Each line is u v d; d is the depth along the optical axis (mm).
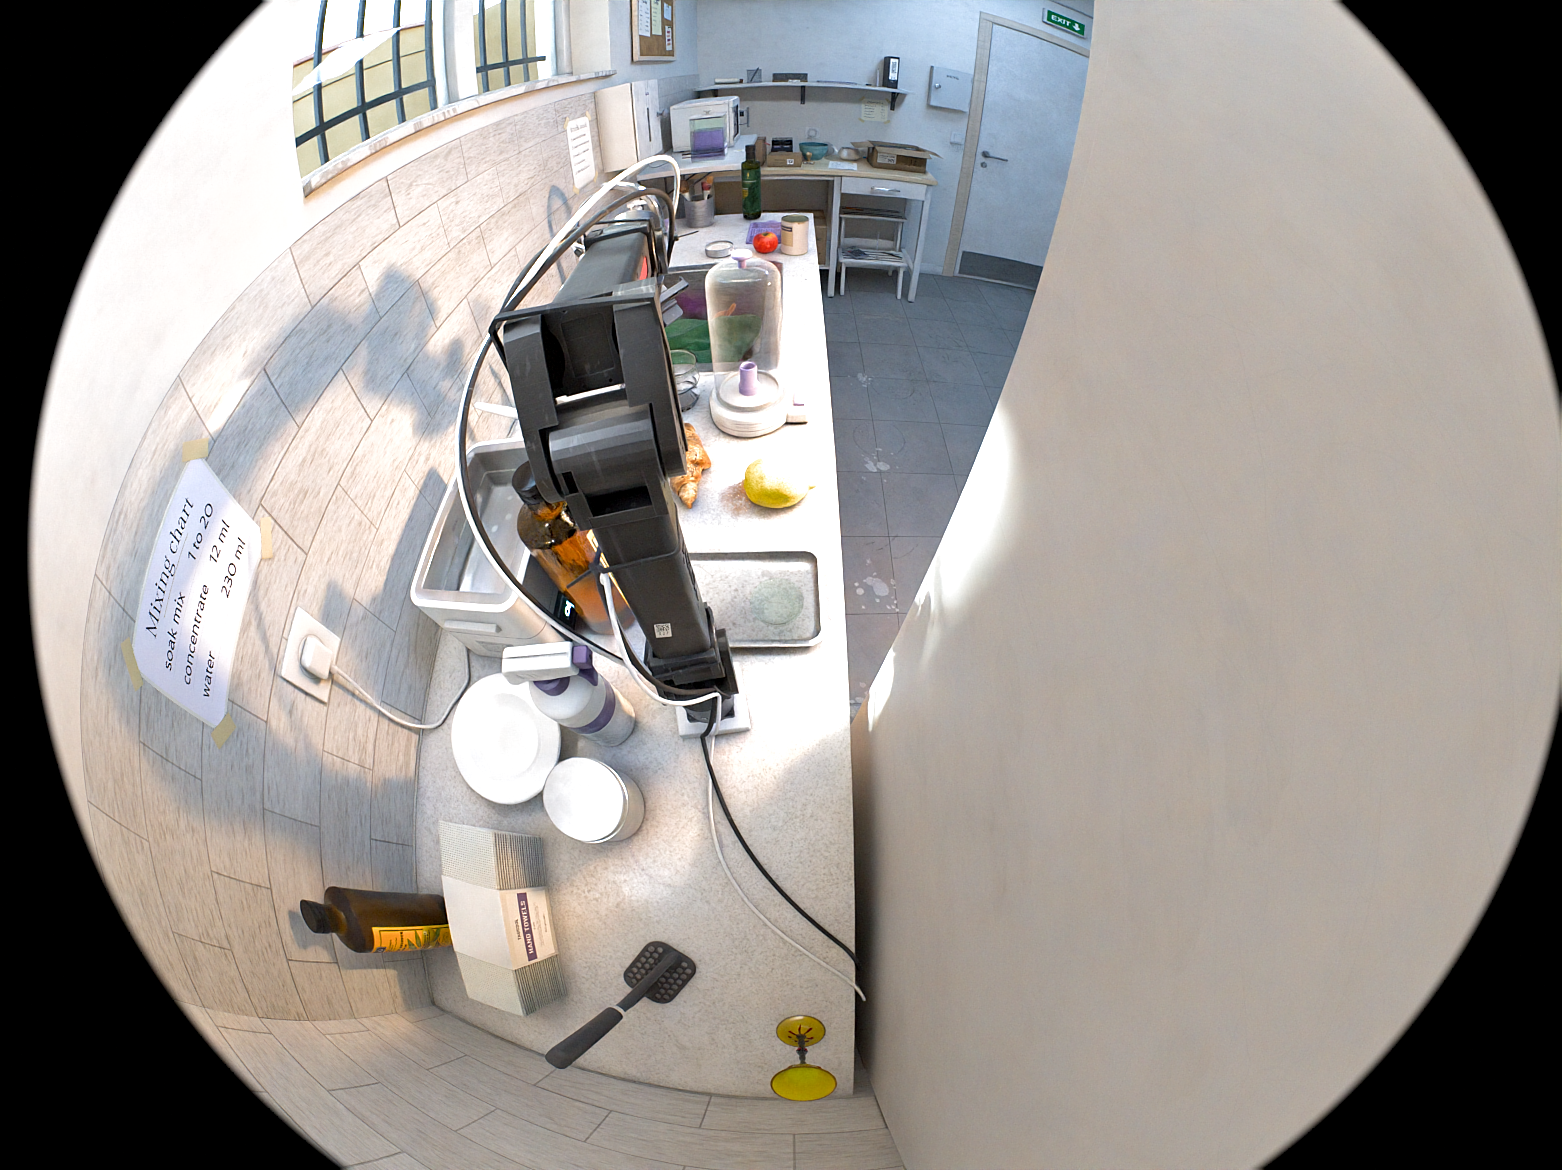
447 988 293
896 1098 207
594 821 415
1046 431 169
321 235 216
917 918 296
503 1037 267
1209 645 83
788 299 1044
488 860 345
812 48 1510
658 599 362
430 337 518
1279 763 52
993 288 2900
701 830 491
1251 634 69
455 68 313
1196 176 55
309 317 256
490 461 581
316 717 303
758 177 1219
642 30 772
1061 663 158
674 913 432
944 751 290
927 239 2702
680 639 412
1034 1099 64
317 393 308
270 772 197
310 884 182
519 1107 117
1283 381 54
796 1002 371
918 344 2433
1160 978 57
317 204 182
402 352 460
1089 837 119
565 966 369
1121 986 70
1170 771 89
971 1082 117
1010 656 204
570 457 244
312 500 326
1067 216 128
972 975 175
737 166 1248
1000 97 1676
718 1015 355
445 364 573
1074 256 127
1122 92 62
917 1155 102
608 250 304
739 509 723
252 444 212
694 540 694
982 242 2673
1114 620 127
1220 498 80
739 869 467
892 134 2041
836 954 410
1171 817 83
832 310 2589
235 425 178
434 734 516
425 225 413
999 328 2596
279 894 119
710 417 824
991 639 228
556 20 493
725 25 1323
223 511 175
